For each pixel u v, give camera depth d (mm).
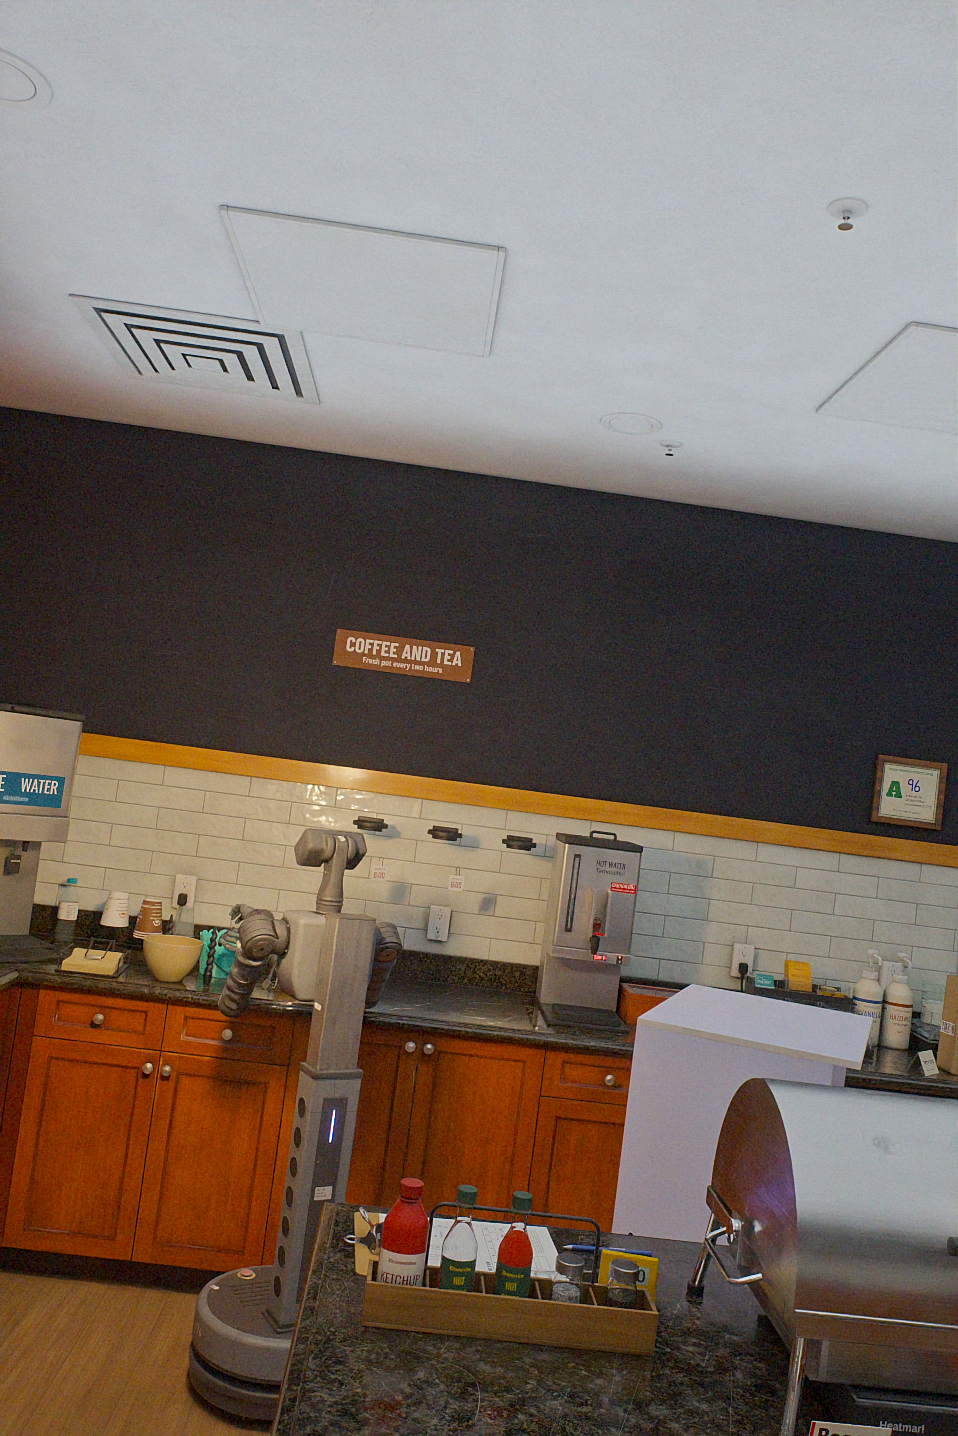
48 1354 2913
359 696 4022
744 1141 1558
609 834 3713
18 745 3434
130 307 2909
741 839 4049
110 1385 2811
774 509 4051
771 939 4046
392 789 3990
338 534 4050
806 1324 1281
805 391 2910
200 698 3992
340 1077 2834
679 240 2220
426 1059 3355
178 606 4005
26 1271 3344
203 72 1866
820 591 4134
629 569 4101
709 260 2284
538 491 4098
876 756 4112
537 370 3008
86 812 3941
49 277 2803
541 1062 3372
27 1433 2573
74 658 3976
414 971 3958
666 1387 1394
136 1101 3303
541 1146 3359
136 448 4028
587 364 2921
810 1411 1379
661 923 4028
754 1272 1437
